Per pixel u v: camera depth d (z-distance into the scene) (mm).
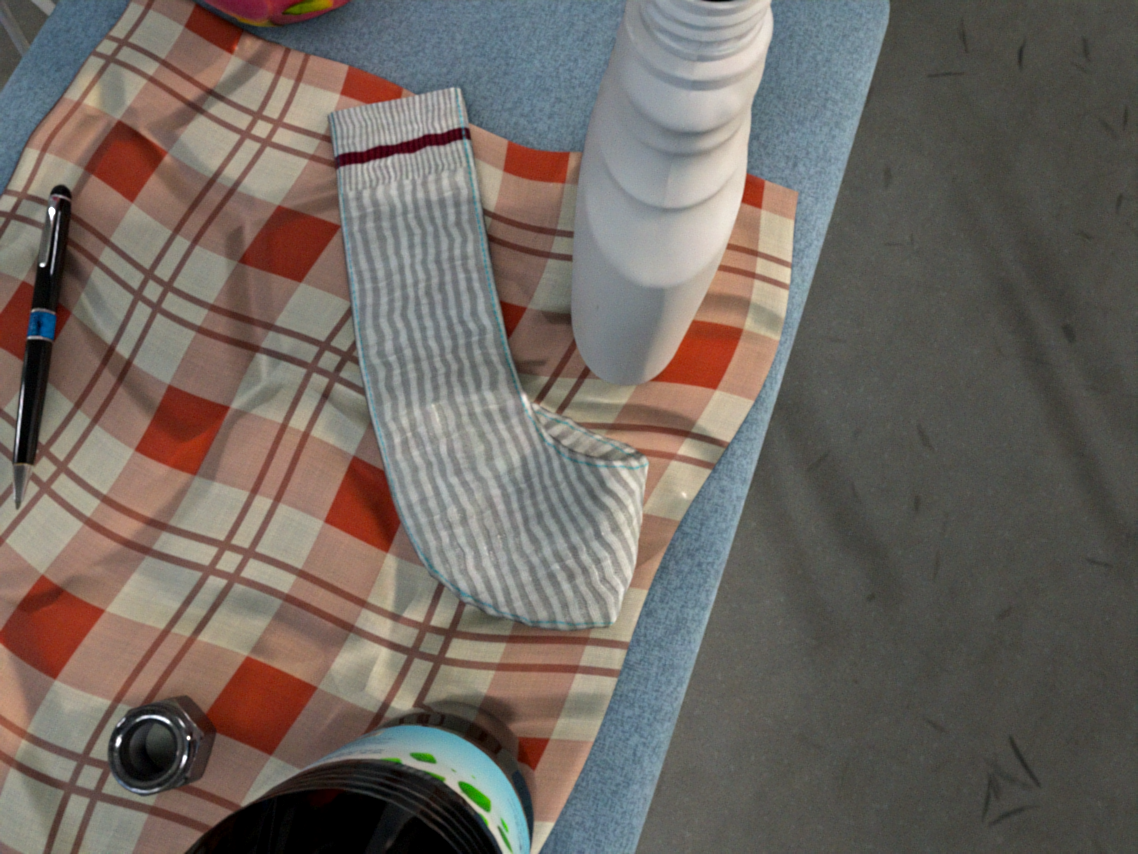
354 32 364
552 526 293
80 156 346
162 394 319
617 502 284
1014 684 1120
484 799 172
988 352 1246
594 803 281
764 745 1103
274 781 282
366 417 316
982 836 1070
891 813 1079
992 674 1124
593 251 226
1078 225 1301
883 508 1185
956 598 1151
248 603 298
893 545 1171
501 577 292
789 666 1129
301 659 293
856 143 1342
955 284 1275
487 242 331
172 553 303
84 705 289
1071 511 1182
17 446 305
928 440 1211
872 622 1144
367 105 347
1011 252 1289
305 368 320
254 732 287
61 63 361
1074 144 1340
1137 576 1156
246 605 298
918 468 1200
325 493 309
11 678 292
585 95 354
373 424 308
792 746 1102
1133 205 1310
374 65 359
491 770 200
